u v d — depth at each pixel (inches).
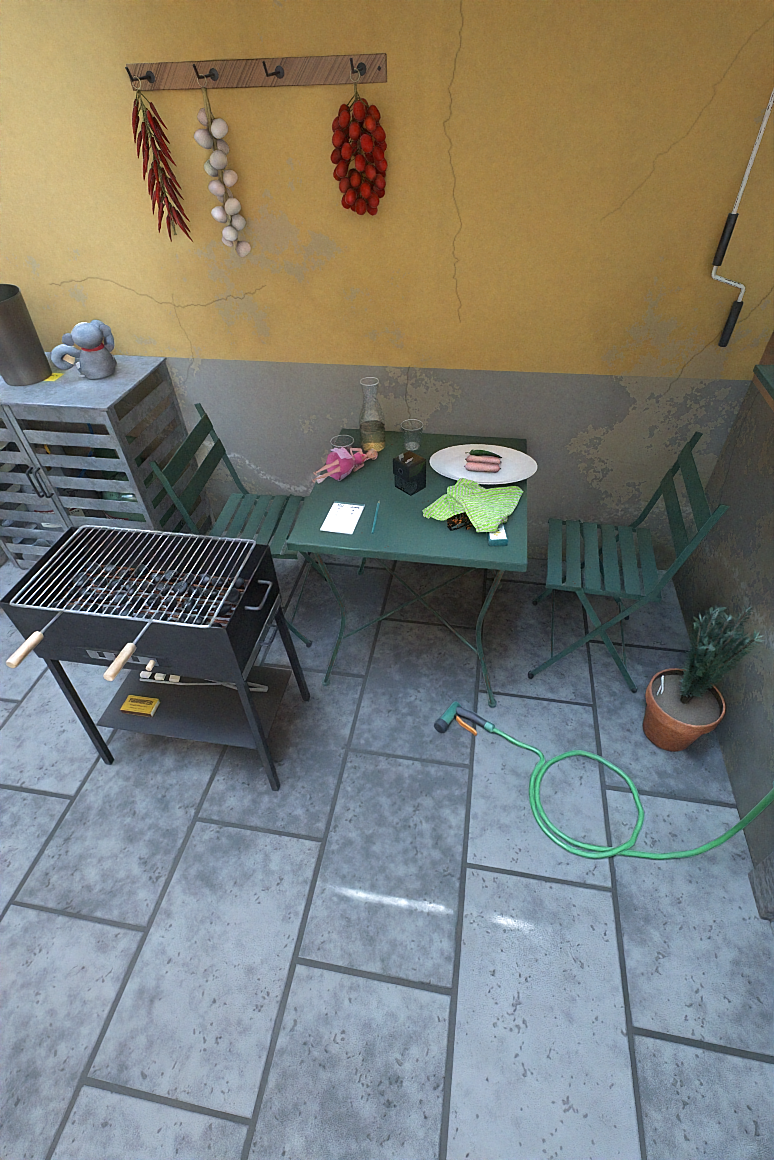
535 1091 50.95
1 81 68.24
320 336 82.73
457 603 96.36
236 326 83.92
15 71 67.31
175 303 83.15
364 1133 49.30
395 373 84.60
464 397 85.30
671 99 59.05
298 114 65.32
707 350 74.95
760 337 72.81
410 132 64.64
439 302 76.63
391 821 69.20
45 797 72.99
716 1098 50.29
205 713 72.25
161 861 66.59
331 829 68.74
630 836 67.07
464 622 93.07
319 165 68.34
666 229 66.71
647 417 82.53
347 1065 52.64
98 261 80.92
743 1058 52.21
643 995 55.82
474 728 78.48
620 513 94.55
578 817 68.85
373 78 61.53
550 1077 51.60
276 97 64.61
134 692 75.04
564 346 77.73
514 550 62.21
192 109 66.77
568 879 63.77
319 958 58.95
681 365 76.80
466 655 87.99
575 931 60.00
